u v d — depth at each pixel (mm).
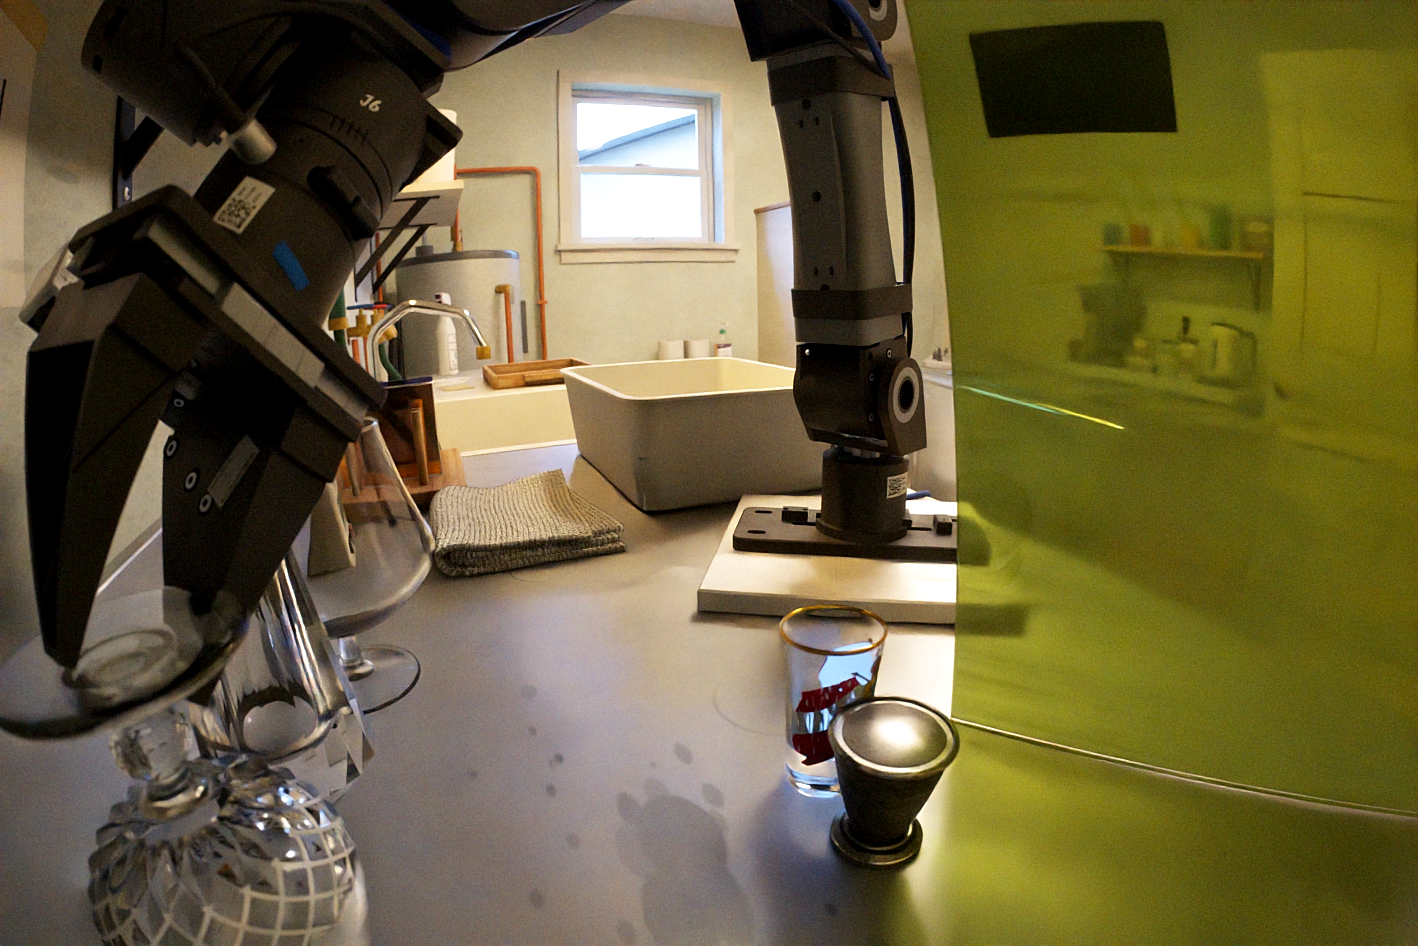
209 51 129
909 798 199
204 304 125
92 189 213
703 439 597
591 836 235
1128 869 190
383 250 1381
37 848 119
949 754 199
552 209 2580
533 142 2463
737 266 2968
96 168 213
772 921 194
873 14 324
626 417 583
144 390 117
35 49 131
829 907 198
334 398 181
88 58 112
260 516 158
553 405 1489
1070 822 221
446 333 1896
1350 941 119
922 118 3116
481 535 501
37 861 117
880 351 415
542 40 2333
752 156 2839
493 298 2145
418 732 294
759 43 366
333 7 146
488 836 231
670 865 220
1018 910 184
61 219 188
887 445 443
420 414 626
